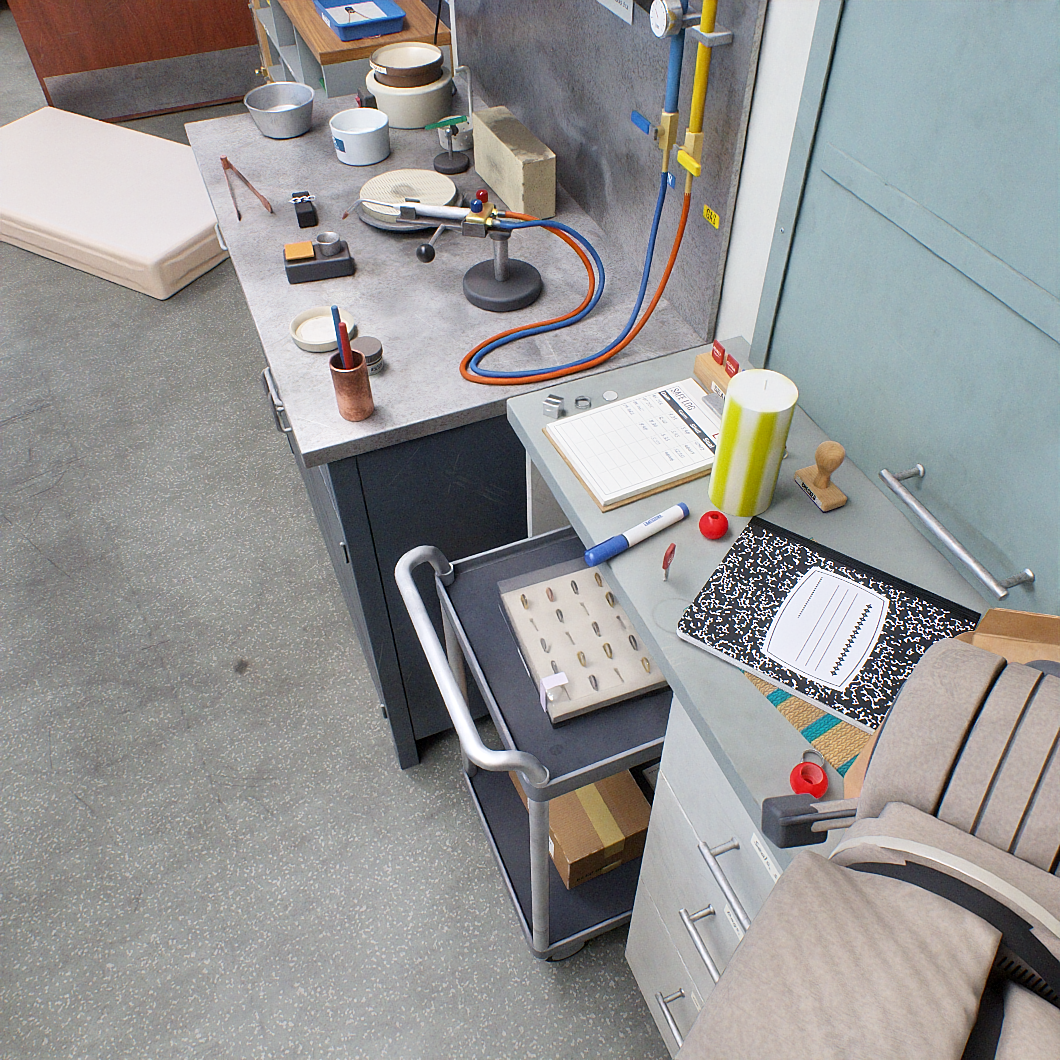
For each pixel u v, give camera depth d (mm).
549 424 1123
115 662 2057
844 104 922
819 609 919
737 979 194
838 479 1068
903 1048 182
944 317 879
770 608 921
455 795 1824
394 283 1460
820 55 924
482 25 1807
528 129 1583
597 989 1574
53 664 2056
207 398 2695
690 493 1056
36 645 2093
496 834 1604
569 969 1597
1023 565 877
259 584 2205
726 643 893
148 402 2687
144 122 4017
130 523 2352
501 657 1186
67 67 3798
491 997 1568
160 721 1951
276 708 1968
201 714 1961
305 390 1278
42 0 3611
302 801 1820
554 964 1603
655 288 1438
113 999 1576
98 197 3232
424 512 1371
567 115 1556
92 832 1783
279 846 1758
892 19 832
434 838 1763
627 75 1323
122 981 1596
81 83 3855
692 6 1122
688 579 968
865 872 232
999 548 900
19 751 1907
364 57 2009
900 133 863
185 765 1879
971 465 903
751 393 938
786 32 999
